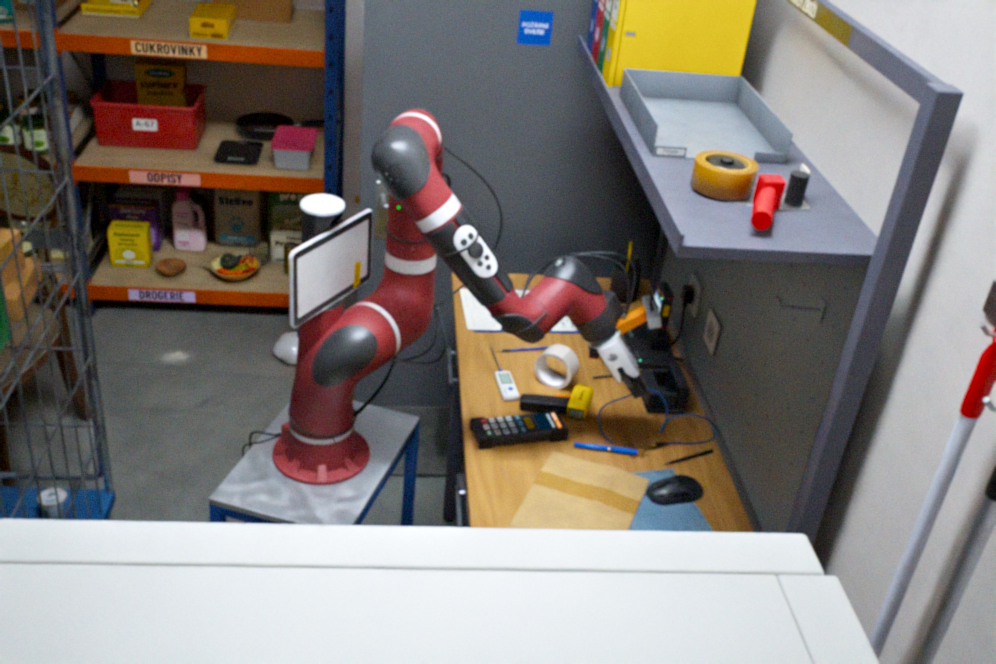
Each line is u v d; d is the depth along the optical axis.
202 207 4.652
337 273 2.014
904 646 1.615
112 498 3.008
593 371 2.502
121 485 3.324
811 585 0.288
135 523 0.288
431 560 0.286
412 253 2.081
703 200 1.730
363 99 2.780
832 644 0.270
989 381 1.331
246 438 3.591
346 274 2.045
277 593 0.268
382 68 2.741
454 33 2.713
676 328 2.715
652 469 2.190
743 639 0.268
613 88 2.224
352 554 0.285
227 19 3.704
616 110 2.048
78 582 0.265
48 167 3.141
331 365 2.010
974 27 1.491
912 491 1.610
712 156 1.778
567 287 1.987
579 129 2.891
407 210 1.868
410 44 2.716
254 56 3.690
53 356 3.915
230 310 4.322
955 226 1.519
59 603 0.258
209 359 3.993
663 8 2.147
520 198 2.984
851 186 1.867
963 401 1.365
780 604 0.281
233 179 3.928
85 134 4.165
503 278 1.923
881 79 1.769
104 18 3.803
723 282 2.351
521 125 2.867
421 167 1.827
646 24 2.162
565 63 2.787
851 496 1.817
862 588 1.762
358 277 2.089
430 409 3.343
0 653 0.243
